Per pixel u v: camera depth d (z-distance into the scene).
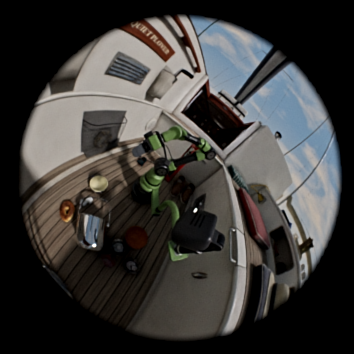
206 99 1.509
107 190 0.471
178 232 0.138
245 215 0.433
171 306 0.141
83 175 0.395
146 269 0.333
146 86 0.405
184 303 0.141
